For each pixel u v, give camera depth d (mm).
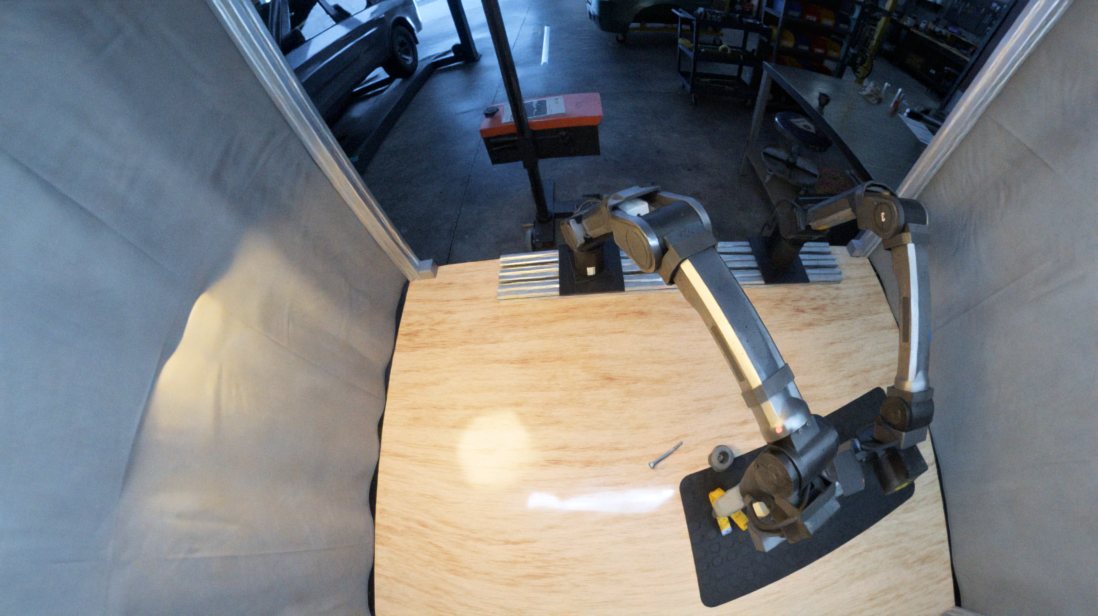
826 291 620
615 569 459
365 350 648
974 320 295
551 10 5260
